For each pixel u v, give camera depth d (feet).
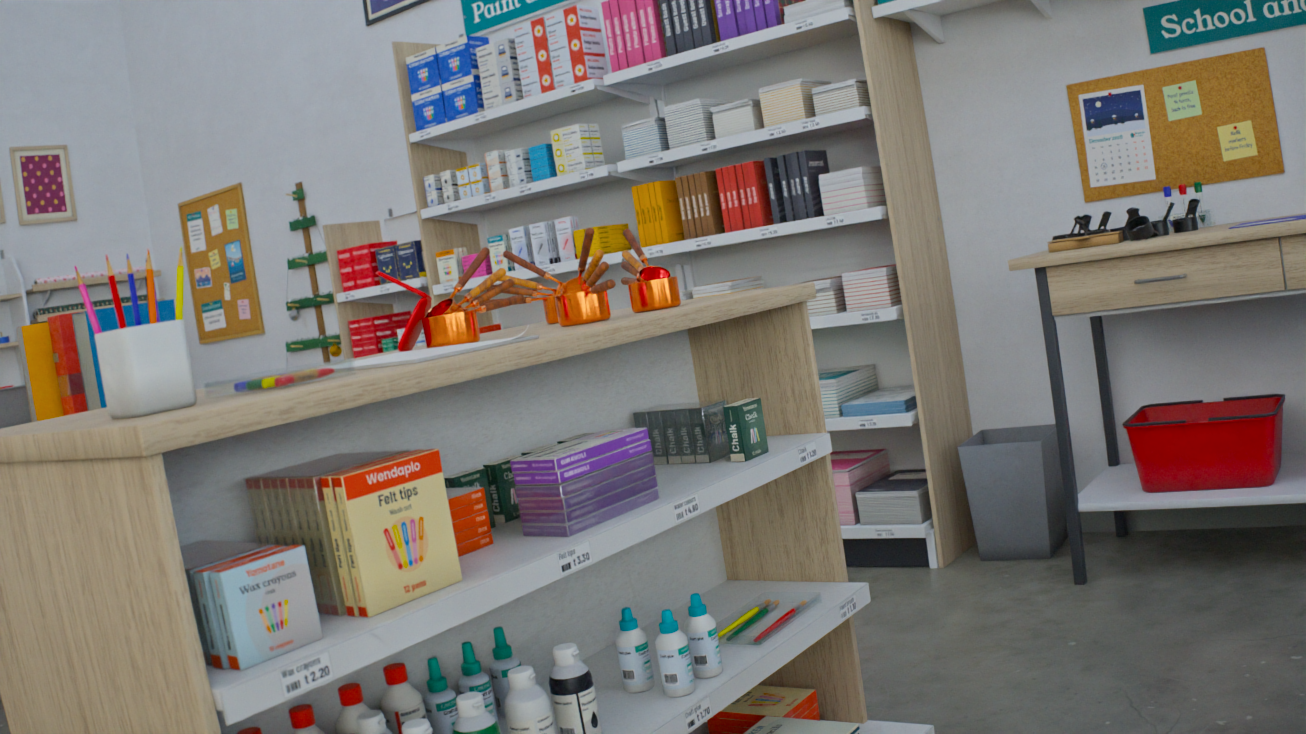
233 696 3.593
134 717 3.835
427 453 4.561
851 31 12.170
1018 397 12.039
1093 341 11.295
